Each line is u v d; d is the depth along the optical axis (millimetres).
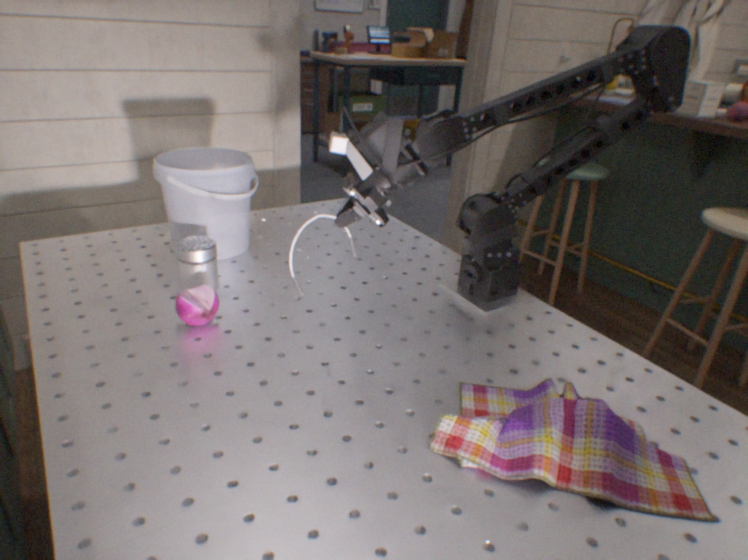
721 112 2095
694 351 2239
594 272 2797
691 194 2311
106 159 1725
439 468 632
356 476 613
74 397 705
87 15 1539
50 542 1282
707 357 1897
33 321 862
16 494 1211
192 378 756
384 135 830
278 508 568
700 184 2271
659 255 2489
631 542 556
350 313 947
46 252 1096
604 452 612
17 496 1218
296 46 1889
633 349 2224
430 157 853
